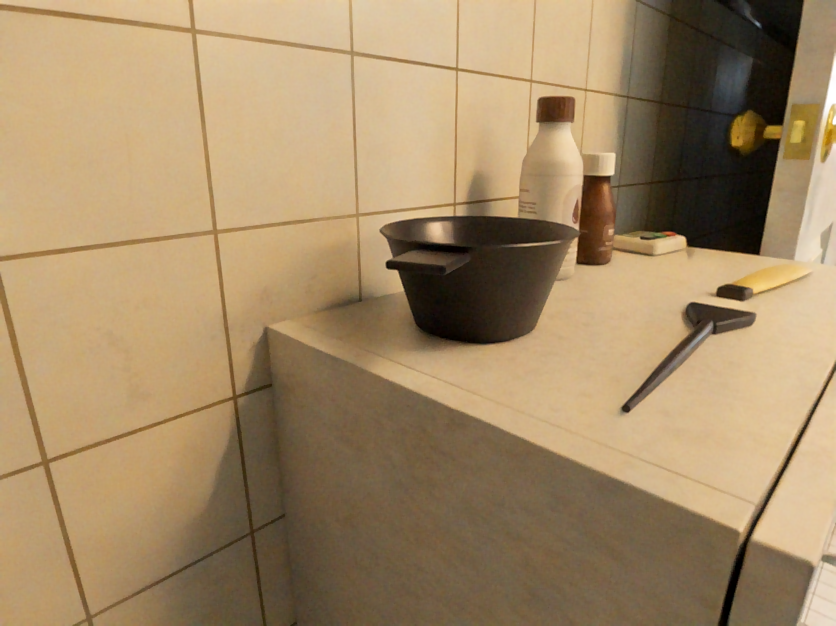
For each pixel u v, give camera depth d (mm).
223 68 291
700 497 173
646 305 386
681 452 199
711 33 793
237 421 347
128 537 310
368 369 276
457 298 295
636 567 186
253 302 337
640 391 235
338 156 359
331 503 335
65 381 268
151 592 328
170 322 301
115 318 279
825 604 1070
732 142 611
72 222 255
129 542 311
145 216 279
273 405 365
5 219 236
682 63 737
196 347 316
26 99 231
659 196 777
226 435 343
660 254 563
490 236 380
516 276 287
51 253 252
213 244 310
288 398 345
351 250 385
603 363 283
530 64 488
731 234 1108
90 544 295
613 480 185
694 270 497
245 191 317
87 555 295
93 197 260
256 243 329
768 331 331
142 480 309
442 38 403
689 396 244
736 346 306
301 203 346
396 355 294
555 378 264
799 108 532
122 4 250
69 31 237
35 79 232
